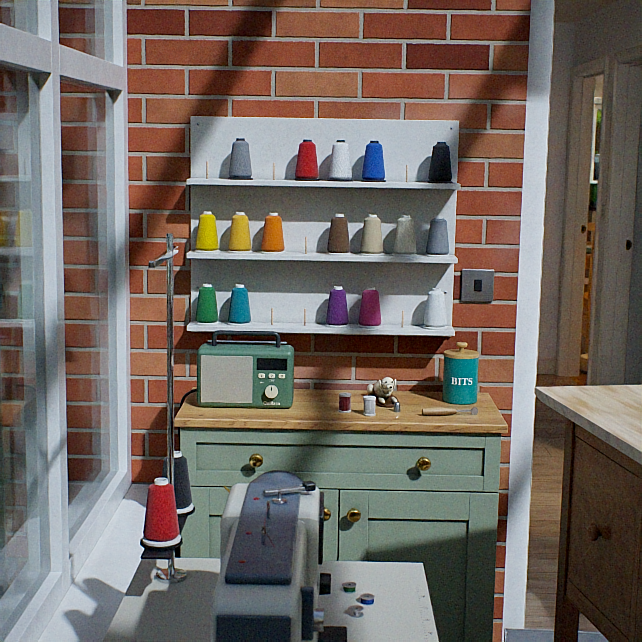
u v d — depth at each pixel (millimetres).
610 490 1933
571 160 7322
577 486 2075
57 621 2185
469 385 2845
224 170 2916
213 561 2081
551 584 3956
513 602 3122
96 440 3047
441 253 2873
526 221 2953
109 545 2598
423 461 2650
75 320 2995
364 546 2719
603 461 1960
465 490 2693
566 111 7351
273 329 2898
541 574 4047
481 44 2866
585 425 1972
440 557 2729
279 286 2963
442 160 2839
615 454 1912
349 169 2854
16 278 2979
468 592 2734
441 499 2697
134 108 2904
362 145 2901
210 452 2695
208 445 2692
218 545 2732
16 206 2948
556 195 7439
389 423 2657
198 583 1977
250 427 2663
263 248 2886
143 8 2863
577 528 2077
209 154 2910
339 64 2879
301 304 2970
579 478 2065
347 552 2722
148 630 1784
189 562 2074
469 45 2867
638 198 6319
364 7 2856
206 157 2912
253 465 2658
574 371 7545
